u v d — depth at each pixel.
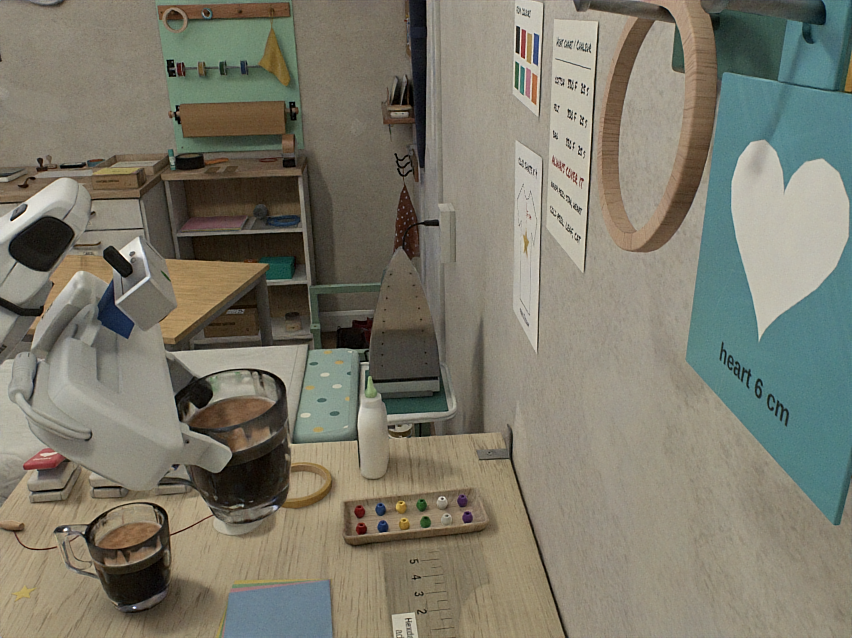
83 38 3.188
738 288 0.242
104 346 0.469
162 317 0.439
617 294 0.532
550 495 0.792
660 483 0.464
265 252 3.561
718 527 0.384
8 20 3.142
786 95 0.210
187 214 3.456
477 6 1.157
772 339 0.222
